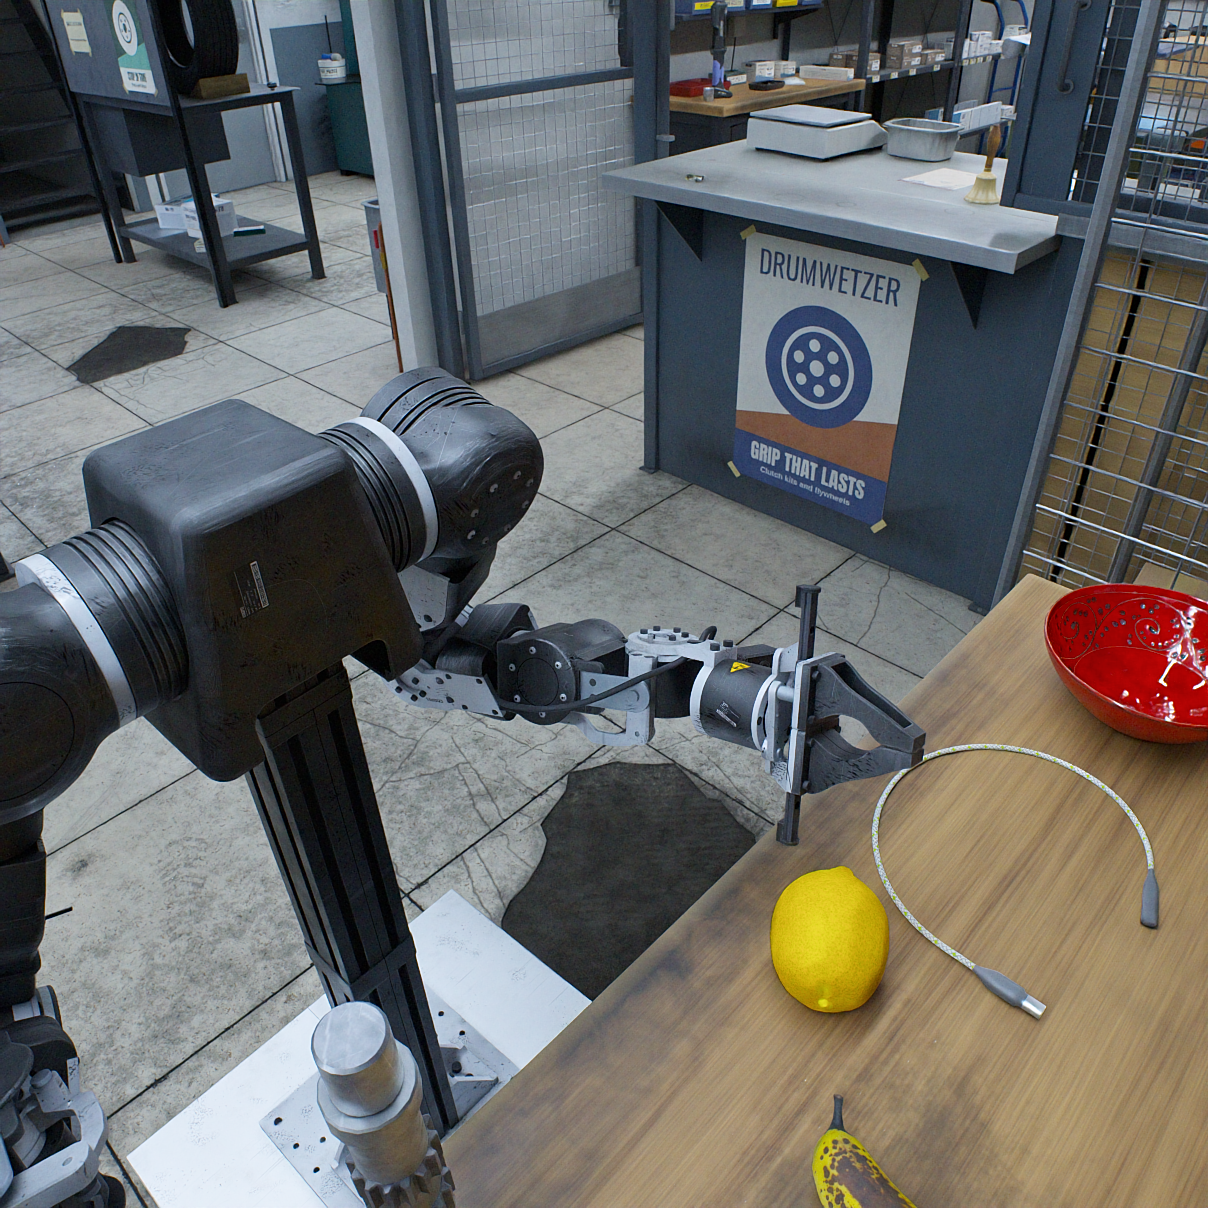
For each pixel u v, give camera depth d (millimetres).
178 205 4950
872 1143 524
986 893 660
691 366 2761
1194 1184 498
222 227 4825
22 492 3050
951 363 2190
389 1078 354
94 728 446
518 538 2746
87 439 3362
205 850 1836
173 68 4280
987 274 2037
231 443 495
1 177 7479
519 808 1913
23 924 466
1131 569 2148
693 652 650
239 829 1878
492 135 3435
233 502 452
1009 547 1292
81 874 1790
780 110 2540
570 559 2651
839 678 581
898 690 2178
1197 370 1865
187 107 4038
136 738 2096
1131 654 838
